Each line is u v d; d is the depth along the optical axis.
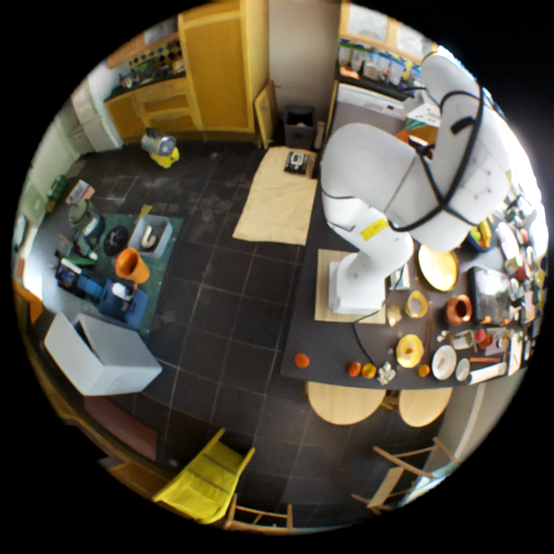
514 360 0.464
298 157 1.939
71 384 1.146
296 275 1.604
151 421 1.159
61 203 1.973
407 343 0.555
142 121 1.873
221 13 0.712
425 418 0.656
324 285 0.612
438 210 0.142
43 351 1.196
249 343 1.423
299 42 1.349
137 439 1.065
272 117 2.075
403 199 0.176
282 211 1.796
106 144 2.089
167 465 1.005
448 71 0.102
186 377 1.318
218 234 1.725
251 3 0.655
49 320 1.360
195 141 2.192
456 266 0.640
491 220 0.711
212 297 1.537
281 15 1.018
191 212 1.808
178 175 1.985
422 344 0.554
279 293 1.554
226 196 1.868
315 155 2.061
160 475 0.867
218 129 1.970
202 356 1.380
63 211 1.907
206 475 0.674
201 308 1.505
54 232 1.785
